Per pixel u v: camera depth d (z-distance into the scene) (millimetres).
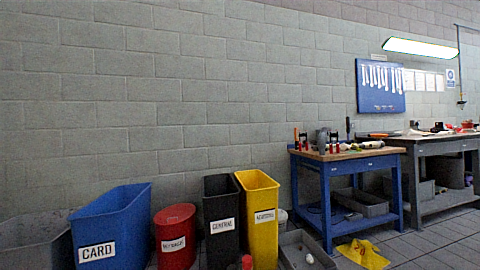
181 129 1419
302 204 1755
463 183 1940
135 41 1331
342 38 1969
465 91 2709
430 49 2149
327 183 1219
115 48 1290
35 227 1099
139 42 1340
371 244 1307
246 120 1593
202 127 1470
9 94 1107
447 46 2588
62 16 1199
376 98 2068
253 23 1636
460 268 1065
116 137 1279
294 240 1347
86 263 802
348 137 1826
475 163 1768
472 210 1737
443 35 2567
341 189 1807
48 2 1178
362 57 2055
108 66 1274
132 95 1317
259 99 1637
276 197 1102
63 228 1139
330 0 1928
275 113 1685
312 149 1450
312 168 1438
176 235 1088
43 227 1110
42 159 1150
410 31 2334
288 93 1735
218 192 1452
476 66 2823
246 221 1139
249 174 1544
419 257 1164
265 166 1640
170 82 1401
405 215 1694
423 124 2375
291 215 1705
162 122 1377
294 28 1776
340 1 1970
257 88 1633
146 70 1350
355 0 2041
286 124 1720
